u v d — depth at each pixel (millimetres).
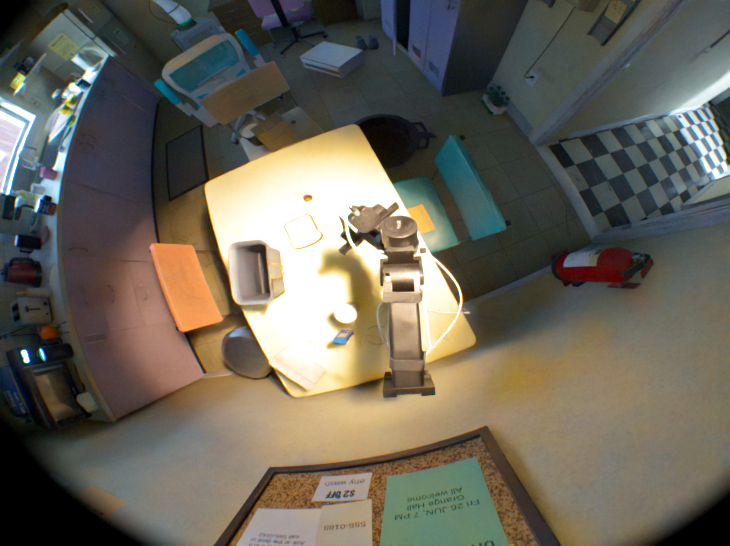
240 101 992
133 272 1116
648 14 427
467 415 405
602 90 991
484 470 223
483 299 1376
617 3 485
